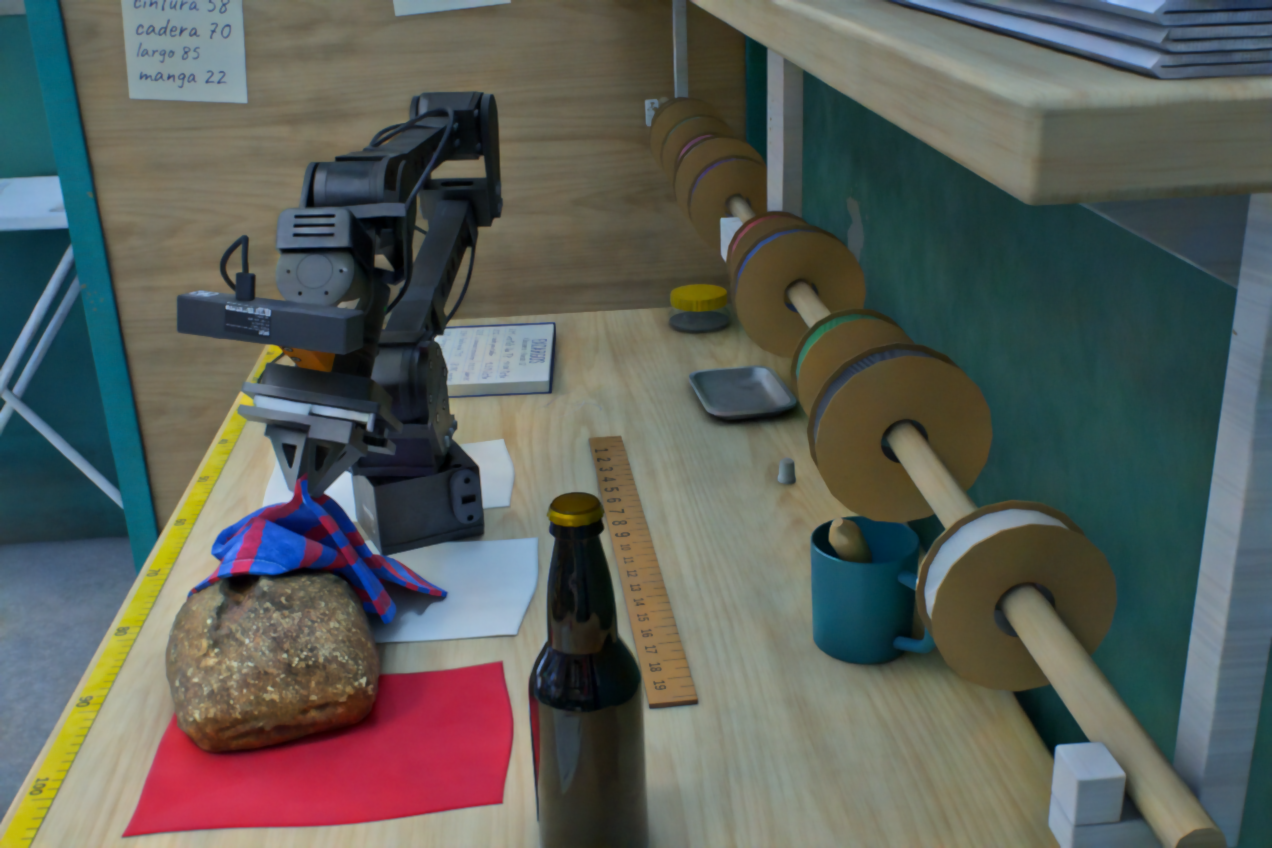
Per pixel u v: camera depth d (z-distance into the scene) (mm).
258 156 1782
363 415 972
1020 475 963
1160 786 360
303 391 972
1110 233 786
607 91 1790
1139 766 369
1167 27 238
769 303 828
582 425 1446
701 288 1763
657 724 923
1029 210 912
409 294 1238
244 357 1882
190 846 820
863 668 980
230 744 895
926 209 1153
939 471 555
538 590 1107
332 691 904
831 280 826
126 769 896
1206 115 233
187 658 906
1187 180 237
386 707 953
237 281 900
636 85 1790
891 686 956
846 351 677
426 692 969
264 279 1844
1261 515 336
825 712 929
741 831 815
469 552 1174
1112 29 258
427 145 1219
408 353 1113
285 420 967
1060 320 870
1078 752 372
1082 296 832
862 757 880
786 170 919
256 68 1741
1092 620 468
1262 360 320
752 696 951
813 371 680
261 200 1804
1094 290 814
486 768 882
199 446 1925
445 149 1292
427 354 1105
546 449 1387
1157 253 728
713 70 1791
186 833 832
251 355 1882
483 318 1825
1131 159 235
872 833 809
